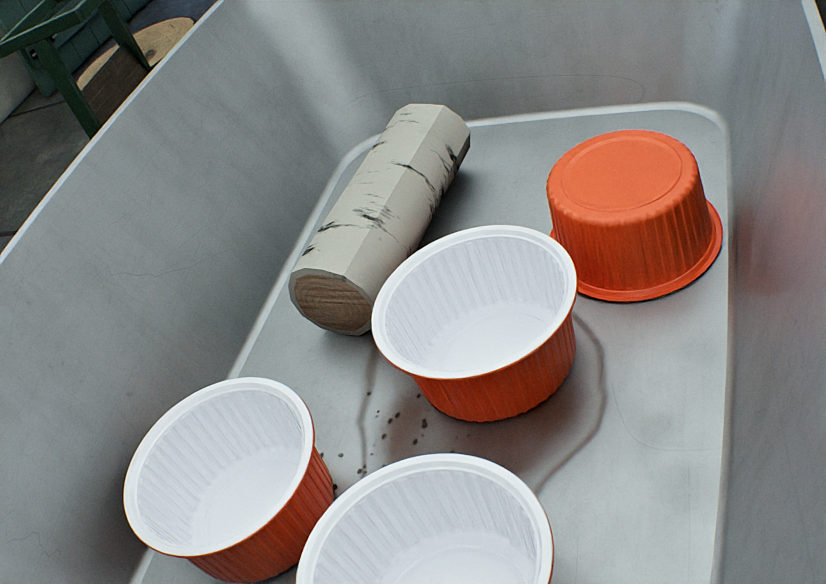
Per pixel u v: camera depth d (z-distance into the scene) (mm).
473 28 874
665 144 668
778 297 484
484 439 616
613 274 660
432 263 674
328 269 684
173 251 741
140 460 610
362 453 645
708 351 601
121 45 1260
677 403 579
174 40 1642
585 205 646
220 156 814
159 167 749
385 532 546
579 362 638
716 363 591
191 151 785
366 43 928
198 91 810
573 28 835
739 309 605
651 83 834
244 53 876
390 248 716
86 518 604
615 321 655
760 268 552
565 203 657
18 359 592
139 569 626
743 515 459
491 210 807
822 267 394
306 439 567
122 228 701
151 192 736
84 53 2979
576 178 675
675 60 811
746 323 570
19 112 2893
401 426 651
